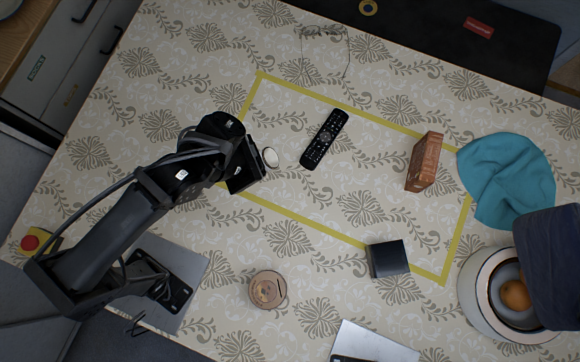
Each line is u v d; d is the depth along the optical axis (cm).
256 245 105.2
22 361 147.2
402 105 113.5
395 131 111.8
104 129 113.1
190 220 106.9
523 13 155.1
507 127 111.6
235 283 103.1
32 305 144.0
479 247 104.3
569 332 99.4
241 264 104.1
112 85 116.1
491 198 104.6
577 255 72.4
